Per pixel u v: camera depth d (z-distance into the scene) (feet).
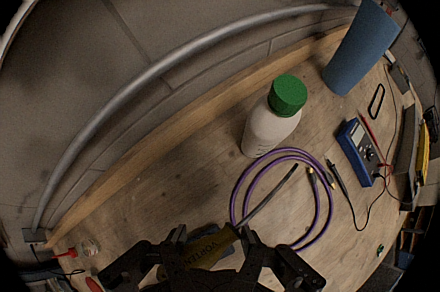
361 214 0.587
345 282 0.399
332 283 0.452
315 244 0.629
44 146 0.308
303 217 0.704
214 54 0.569
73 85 0.284
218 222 0.785
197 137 0.939
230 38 0.527
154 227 0.827
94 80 0.333
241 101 0.957
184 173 0.893
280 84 0.324
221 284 0.180
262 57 0.784
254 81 0.823
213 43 0.435
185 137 0.917
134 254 0.238
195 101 0.747
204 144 0.920
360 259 0.440
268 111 0.405
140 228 0.836
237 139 0.896
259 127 0.434
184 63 0.524
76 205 0.714
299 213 0.717
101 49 0.272
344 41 0.507
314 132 0.824
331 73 0.772
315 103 0.871
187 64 0.537
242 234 0.420
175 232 0.382
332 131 0.800
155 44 0.377
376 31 0.206
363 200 0.613
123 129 0.613
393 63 0.653
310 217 0.693
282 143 0.845
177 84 0.604
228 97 0.812
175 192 0.870
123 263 0.195
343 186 0.665
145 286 0.664
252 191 0.804
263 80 0.880
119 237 0.834
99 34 0.231
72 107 0.332
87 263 0.780
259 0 0.382
